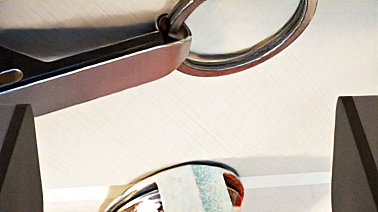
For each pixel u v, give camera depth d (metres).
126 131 0.211
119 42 0.170
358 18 0.197
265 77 0.207
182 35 0.180
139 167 0.226
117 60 0.168
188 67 0.187
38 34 0.174
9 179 0.119
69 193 0.233
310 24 0.194
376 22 0.200
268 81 0.209
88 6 0.170
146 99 0.202
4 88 0.161
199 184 0.227
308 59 0.205
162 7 0.176
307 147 0.241
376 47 0.208
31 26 0.171
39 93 0.166
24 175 0.130
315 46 0.201
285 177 0.258
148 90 0.199
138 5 0.174
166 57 0.175
